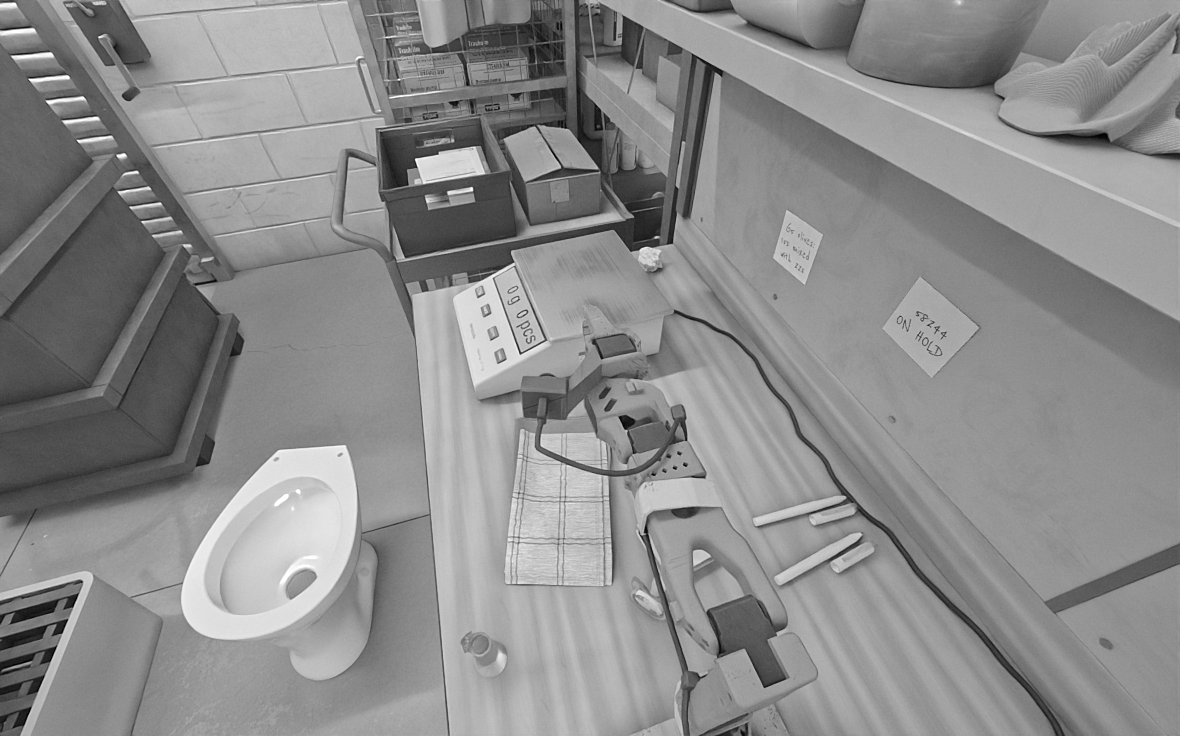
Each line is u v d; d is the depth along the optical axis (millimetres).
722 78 712
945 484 500
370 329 2210
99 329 1429
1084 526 384
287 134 2186
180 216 2236
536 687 470
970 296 430
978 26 276
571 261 798
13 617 1103
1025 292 386
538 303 722
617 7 561
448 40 1223
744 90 669
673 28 451
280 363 2070
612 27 1578
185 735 1172
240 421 1853
